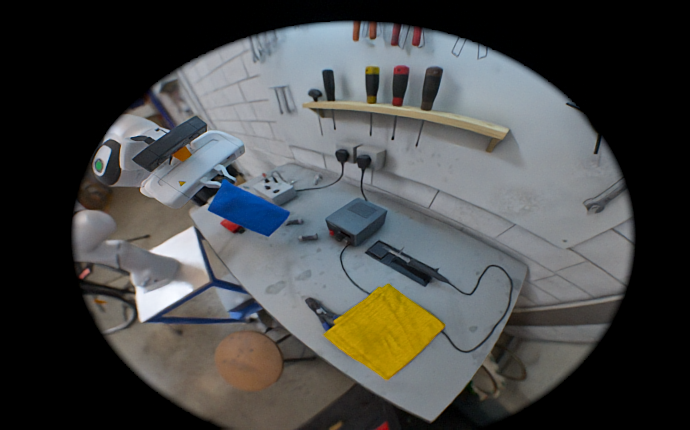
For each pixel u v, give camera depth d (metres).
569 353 0.457
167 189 0.201
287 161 0.890
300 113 0.484
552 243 0.335
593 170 0.163
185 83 0.714
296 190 0.653
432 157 0.374
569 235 0.273
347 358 0.310
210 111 0.899
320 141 0.563
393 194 0.618
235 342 0.572
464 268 0.435
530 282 0.482
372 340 0.324
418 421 0.308
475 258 0.452
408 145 0.385
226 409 0.628
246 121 0.758
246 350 0.553
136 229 1.735
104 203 2.146
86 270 0.614
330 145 0.553
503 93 0.171
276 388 0.769
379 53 0.207
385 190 0.622
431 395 0.244
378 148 0.438
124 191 2.646
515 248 0.435
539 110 0.158
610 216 0.181
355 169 0.622
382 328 0.347
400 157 0.433
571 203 0.230
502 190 0.324
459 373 0.269
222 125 0.992
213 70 0.478
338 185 0.682
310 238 0.500
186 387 0.687
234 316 0.900
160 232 1.663
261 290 0.415
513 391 0.522
